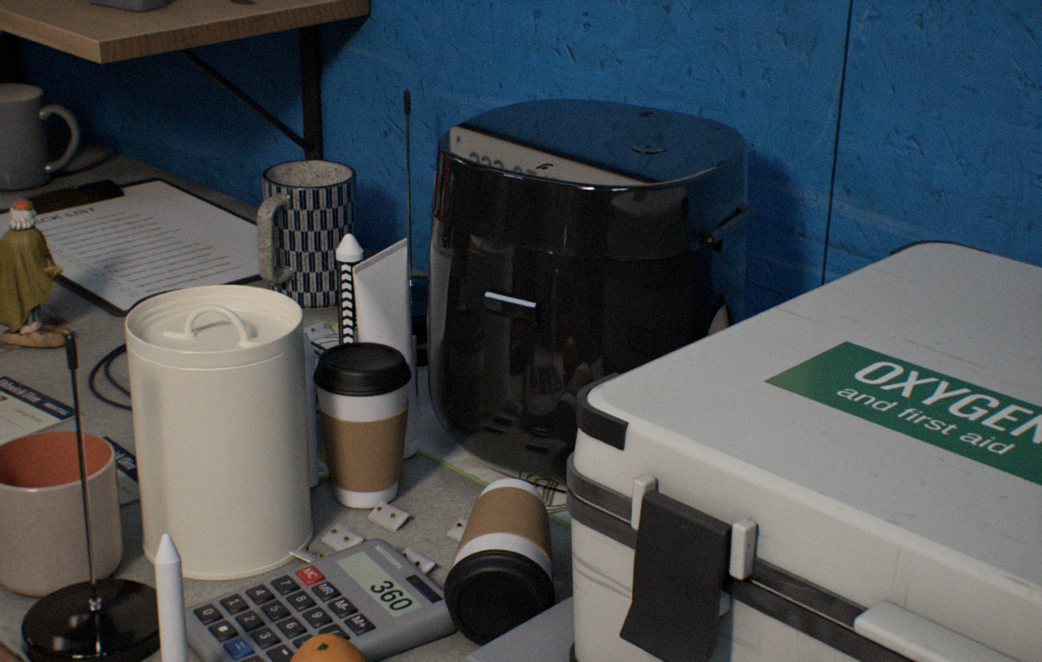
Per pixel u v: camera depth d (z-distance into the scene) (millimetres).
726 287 1114
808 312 938
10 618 1021
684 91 1287
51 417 1267
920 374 862
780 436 795
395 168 1560
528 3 1379
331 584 1022
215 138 1756
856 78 1175
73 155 1772
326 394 1108
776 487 754
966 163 1132
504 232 1077
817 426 805
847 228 1215
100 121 1908
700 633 783
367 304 1152
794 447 784
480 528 999
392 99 1536
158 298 1079
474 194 1084
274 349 1019
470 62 1448
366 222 1614
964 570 694
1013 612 681
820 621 749
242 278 1533
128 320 1043
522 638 943
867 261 1210
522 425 1116
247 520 1050
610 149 1111
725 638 799
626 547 830
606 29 1326
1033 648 678
